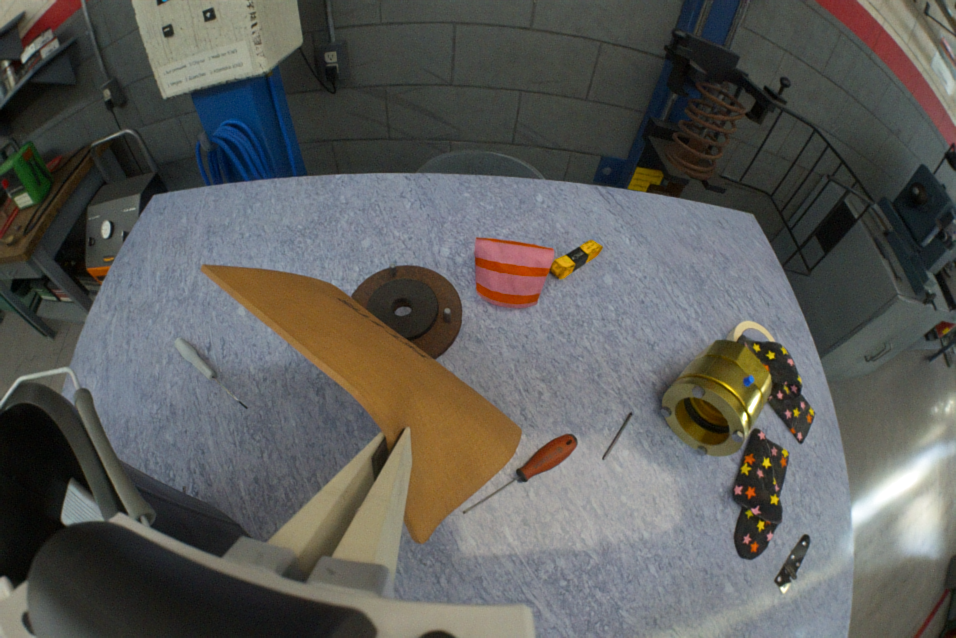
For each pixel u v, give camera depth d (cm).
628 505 36.1
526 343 46.3
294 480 35.0
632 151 108.5
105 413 34.1
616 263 54.6
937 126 50.6
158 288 46.2
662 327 49.1
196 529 18.8
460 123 106.2
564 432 40.5
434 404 20.5
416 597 29.8
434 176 62.2
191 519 19.4
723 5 56.2
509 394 42.6
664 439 40.4
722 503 35.9
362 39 79.7
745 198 122.3
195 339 42.5
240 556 5.9
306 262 50.6
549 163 119.0
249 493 33.3
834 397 137.4
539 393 42.9
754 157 99.9
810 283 115.2
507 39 81.4
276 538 7.4
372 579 6.1
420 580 30.9
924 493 94.8
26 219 56.6
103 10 40.4
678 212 63.3
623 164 115.5
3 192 64.2
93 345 39.1
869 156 85.2
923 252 66.6
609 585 31.1
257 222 54.5
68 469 16.3
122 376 37.6
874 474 110.9
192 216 54.9
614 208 61.6
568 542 33.9
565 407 42.2
